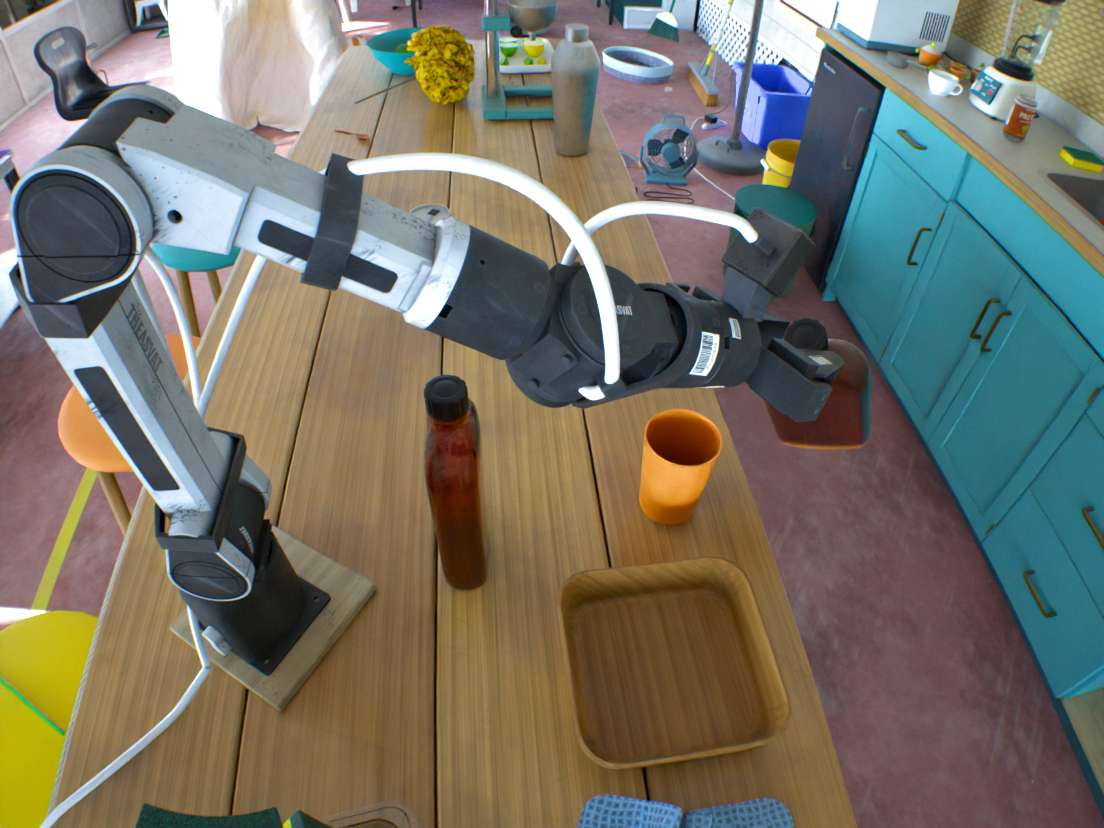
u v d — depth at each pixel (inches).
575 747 19.61
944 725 53.06
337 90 58.87
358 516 25.56
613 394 13.51
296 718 19.90
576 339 13.11
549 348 13.32
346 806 18.07
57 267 9.99
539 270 13.01
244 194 10.31
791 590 63.51
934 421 70.74
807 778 18.76
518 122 52.81
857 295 86.80
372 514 25.65
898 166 73.37
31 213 9.15
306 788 18.36
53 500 68.56
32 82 168.72
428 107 55.21
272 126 141.84
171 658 21.01
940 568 64.94
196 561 16.72
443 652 21.77
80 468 72.06
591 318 13.13
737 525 25.58
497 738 19.77
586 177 45.83
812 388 15.32
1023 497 56.29
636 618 22.62
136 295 13.47
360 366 31.61
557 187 44.65
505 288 12.49
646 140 117.86
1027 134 62.45
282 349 32.43
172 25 134.47
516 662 21.59
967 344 64.47
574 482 26.97
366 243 11.52
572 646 21.69
